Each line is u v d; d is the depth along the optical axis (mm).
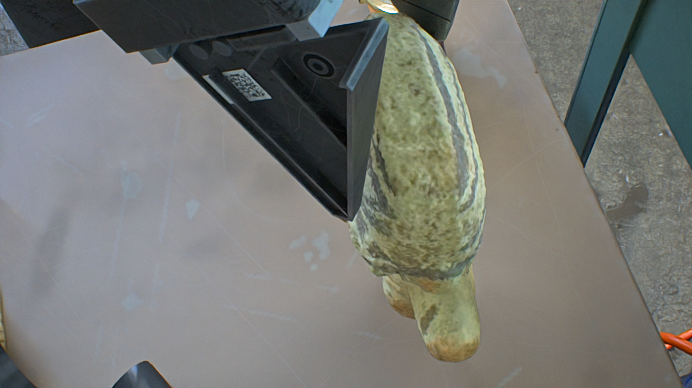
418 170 270
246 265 462
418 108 274
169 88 510
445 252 289
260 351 442
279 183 481
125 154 493
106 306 456
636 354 433
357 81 195
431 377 433
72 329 452
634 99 1351
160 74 514
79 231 475
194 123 499
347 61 215
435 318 322
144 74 515
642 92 1355
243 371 438
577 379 429
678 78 453
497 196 472
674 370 429
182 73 514
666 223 1264
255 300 454
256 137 268
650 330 437
